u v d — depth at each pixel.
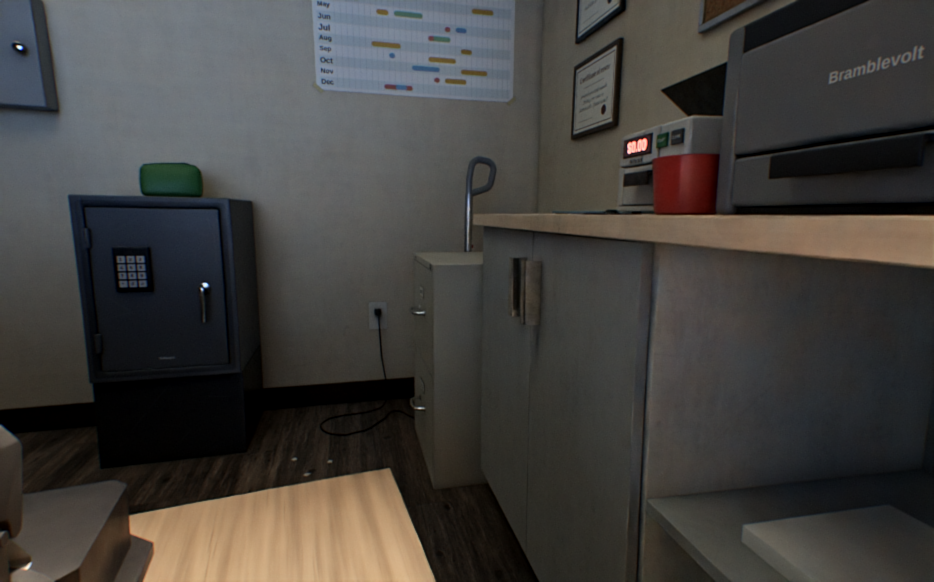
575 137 1.946
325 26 2.075
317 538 0.396
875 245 0.353
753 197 0.587
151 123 1.989
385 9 2.117
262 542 0.393
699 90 0.893
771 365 0.727
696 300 0.683
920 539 0.607
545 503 1.027
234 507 0.438
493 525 1.433
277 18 2.034
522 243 1.111
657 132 0.877
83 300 1.654
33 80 1.818
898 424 0.797
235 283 1.750
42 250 1.973
